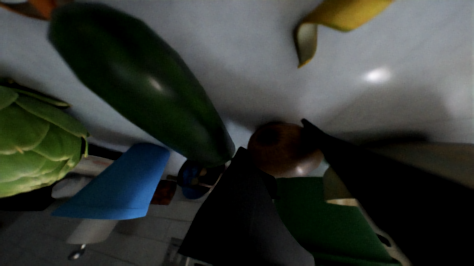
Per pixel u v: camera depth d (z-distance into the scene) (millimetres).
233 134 133
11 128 66
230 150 108
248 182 92
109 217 104
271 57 63
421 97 77
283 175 86
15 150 65
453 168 70
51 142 79
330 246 183
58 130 84
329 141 53
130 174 133
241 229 69
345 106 88
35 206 601
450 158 74
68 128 86
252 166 106
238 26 53
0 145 62
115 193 117
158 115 52
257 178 101
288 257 79
